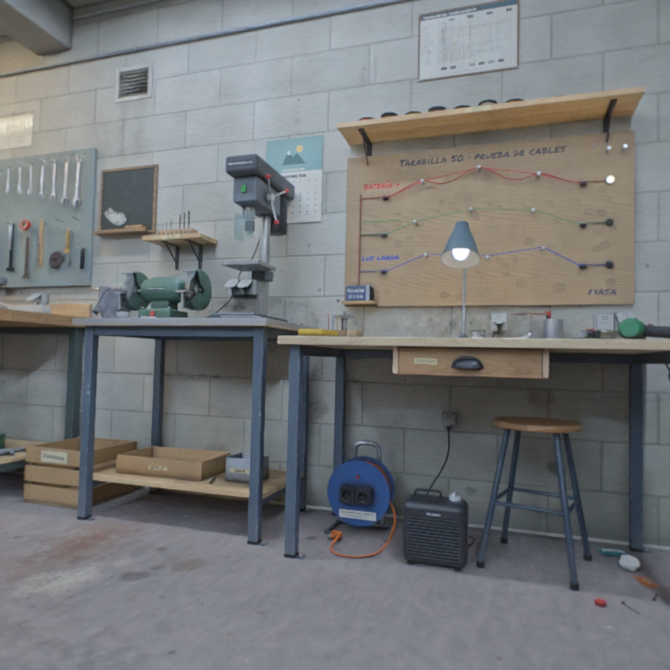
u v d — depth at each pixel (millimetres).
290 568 1752
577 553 1958
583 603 1547
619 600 1572
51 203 2997
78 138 2997
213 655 1231
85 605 1460
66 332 2877
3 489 2669
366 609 1477
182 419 2702
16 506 2381
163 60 2842
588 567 1824
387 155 2407
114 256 2881
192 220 2739
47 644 1260
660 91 2098
